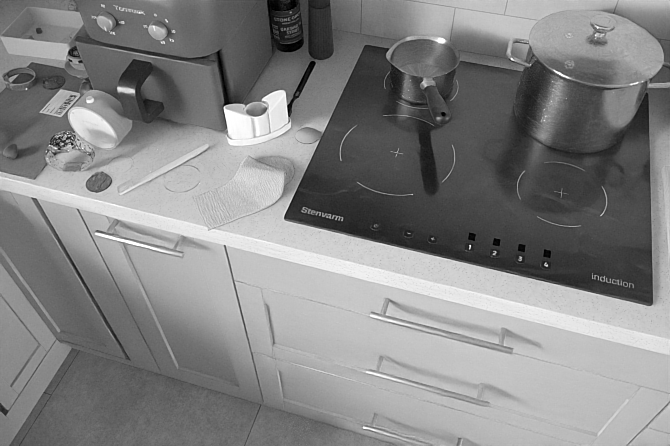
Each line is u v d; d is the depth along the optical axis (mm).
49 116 1207
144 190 1083
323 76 1285
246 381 1541
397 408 1412
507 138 1151
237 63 1134
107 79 1134
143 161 1130
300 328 1260
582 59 1016
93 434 1727
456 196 1059
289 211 1041
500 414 1263
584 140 1092
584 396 1127
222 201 1061
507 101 1219
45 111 1216
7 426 1680
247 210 1047
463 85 1252
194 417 1755
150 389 1811
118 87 1047
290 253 1012
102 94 1098
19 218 1266
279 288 1148
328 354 1310
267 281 1142
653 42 1056
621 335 912
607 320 908
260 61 1241
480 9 1253
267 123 1137
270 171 1083
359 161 1116
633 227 1012
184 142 1161
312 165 1110
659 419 1094
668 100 1225
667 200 1037
